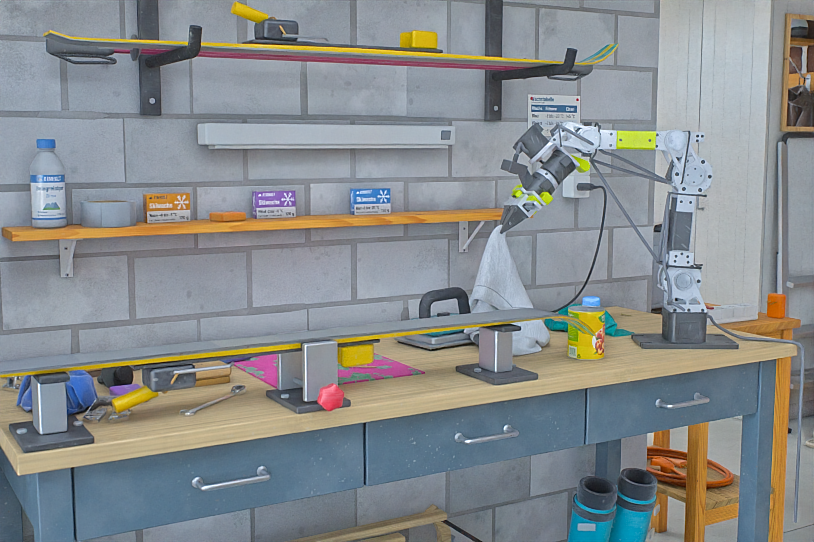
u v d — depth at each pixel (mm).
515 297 2199
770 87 4472
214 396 1768
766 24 4445
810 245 4715
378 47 2060
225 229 2063
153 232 1989
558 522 2768
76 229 1915
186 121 2131
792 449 4318
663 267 2184
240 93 2184
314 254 2313
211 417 1631
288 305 2293
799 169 4621
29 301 2011
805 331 4579
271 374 1923
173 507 1591
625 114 2733
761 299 4588
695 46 4813
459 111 2468
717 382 2179
